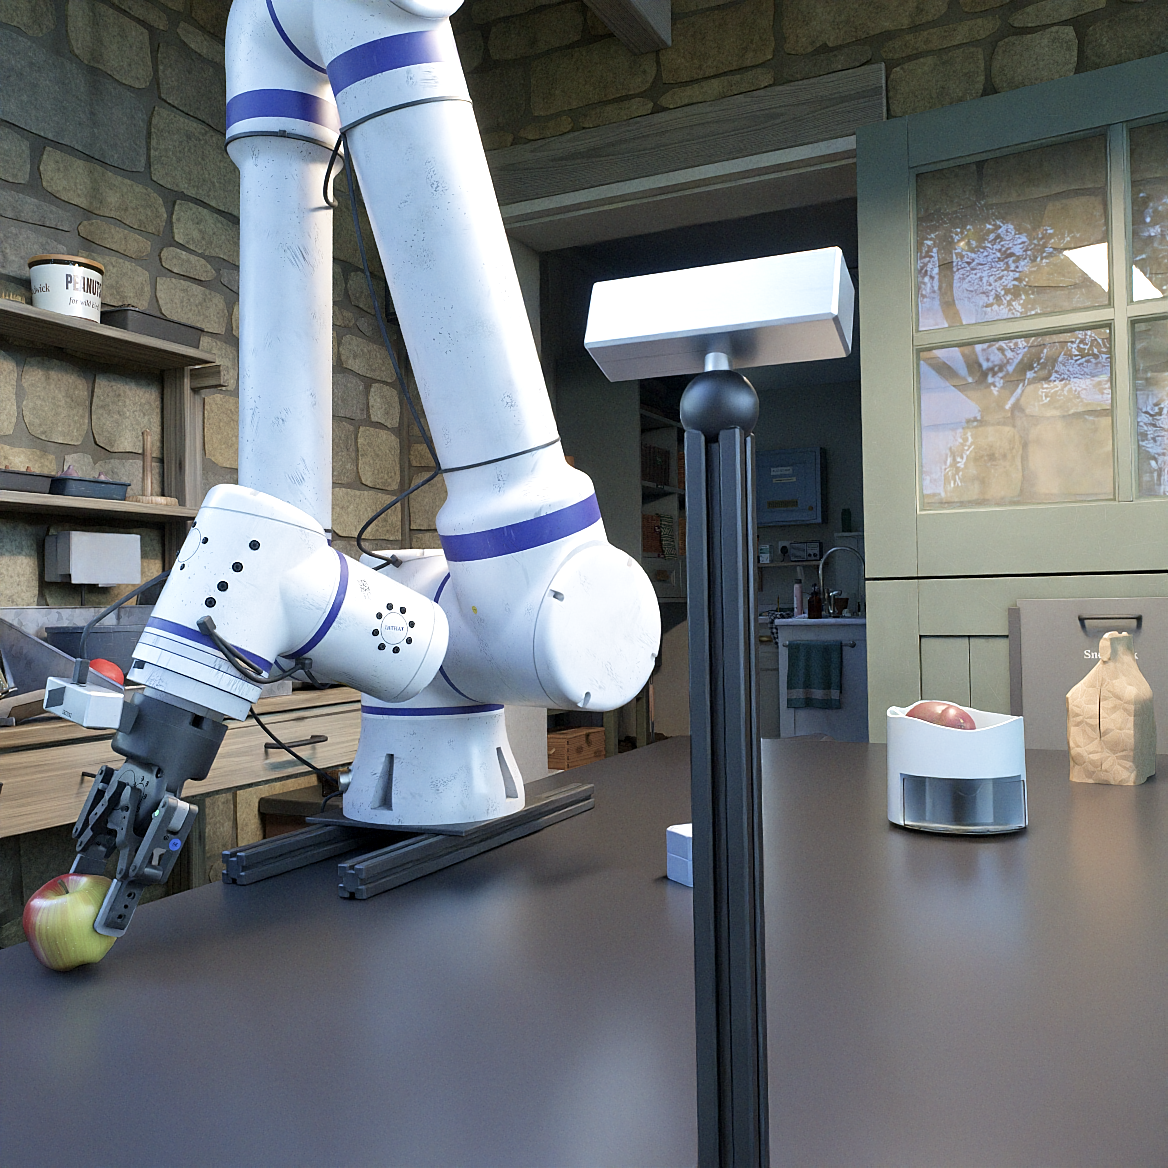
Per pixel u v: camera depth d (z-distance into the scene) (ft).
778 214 13.221
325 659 3.032
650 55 9.054
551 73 9.448
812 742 6.734
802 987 2.484
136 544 7.024
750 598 1.289
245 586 2.803
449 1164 1.725
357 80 3.156
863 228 7.832
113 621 6.647
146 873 2.618
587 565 3.423
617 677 3.502
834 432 23.517
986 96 7.410
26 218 6.723
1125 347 6.977
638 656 3.572
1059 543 7.151
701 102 8.876
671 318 1.273
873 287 7.791
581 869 3.619
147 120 7.590
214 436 8.024
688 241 14.153
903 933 2.871
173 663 2.736
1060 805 4.584
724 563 1.260
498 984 2.537
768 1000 2.407
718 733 1.276
